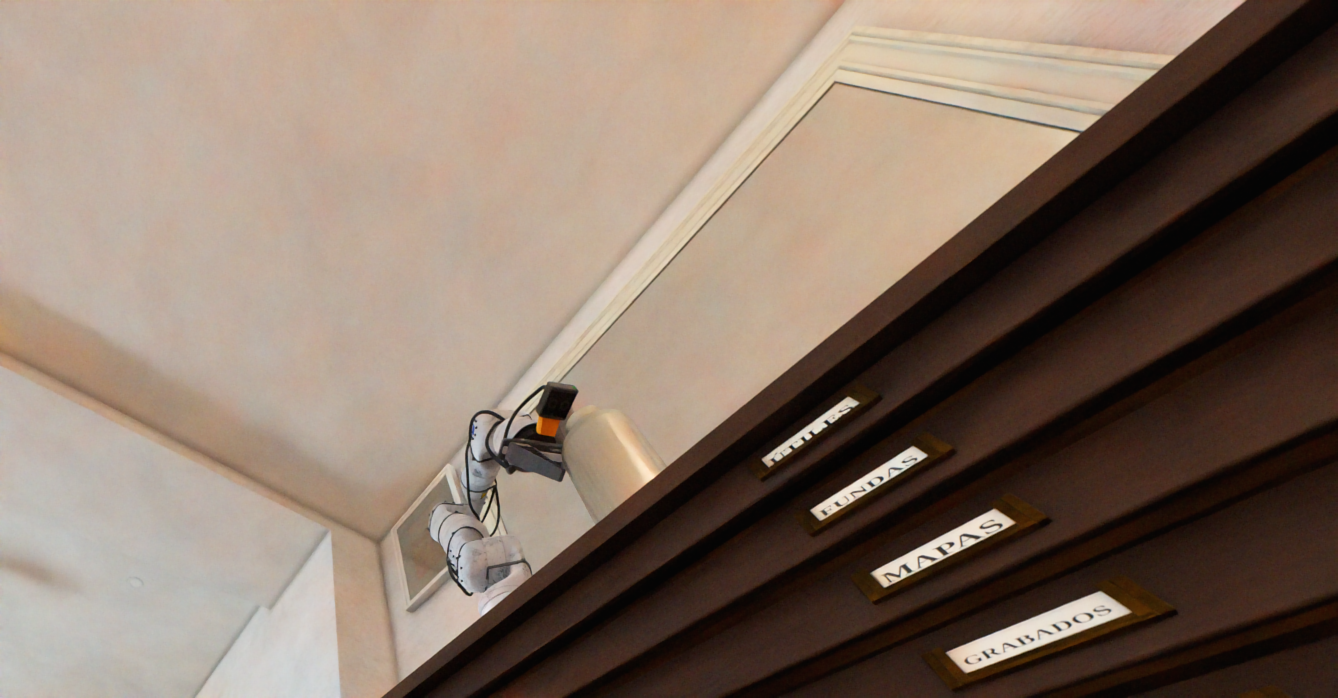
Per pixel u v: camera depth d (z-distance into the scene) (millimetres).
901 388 311
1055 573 263
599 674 429
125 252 1612
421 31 1273
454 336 1832
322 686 2007
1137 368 236
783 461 353
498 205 1545
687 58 1320
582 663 455
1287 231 217
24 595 2931
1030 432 260
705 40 1296
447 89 1352
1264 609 195
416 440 2149
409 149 1442
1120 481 234
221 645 3350
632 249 1637
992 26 978
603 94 1367
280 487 2314
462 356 1887
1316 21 227
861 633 293
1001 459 345
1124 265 268
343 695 1868
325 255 1632
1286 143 219
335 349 1856
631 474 528
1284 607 191
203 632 3239
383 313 1767
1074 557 259
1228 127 239
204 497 2251
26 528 2553
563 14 1257
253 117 1384
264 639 2801
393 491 2347
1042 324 290
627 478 529
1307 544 194
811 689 317
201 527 2382
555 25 1271
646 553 432
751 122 1385
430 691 645
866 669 297
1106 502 234
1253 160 225
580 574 491
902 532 318
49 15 1238
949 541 278
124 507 2282
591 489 568
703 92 1369
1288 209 221
